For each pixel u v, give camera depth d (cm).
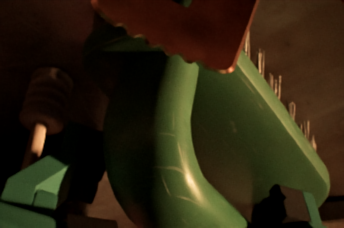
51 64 20.3
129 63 14.2
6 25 18.4
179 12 10.3
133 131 12.0
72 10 17.6
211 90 15.0
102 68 14.5
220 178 20.0
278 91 19.1
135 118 12.2
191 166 12.0
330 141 23.8
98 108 22.9
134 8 9.5
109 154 12.4
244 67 14.4
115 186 12.5
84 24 18.2
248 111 15.8
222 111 15.9
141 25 9.4
